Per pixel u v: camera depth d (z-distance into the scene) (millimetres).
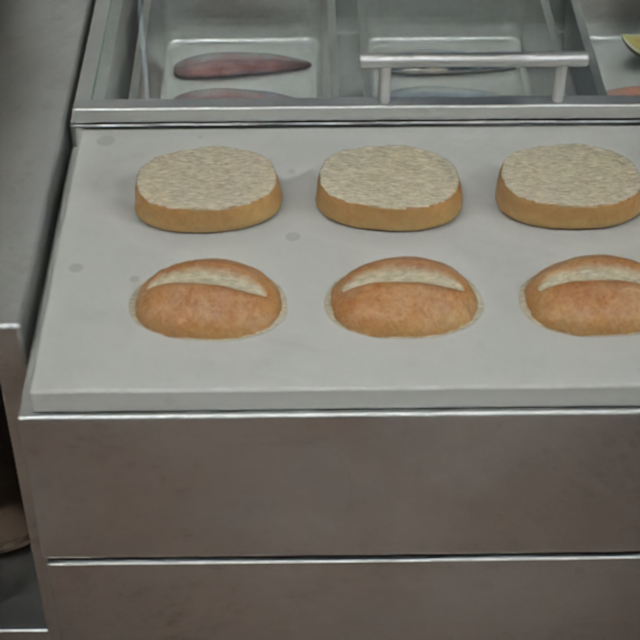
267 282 1046
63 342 1017
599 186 1111
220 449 1010
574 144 1151
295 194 1147
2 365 1053
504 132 1213
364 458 1018
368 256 1089
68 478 1026
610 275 1040
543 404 994
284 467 1022
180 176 1121
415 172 1125
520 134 1210
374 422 996
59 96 1255
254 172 1124
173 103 1216
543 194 1102
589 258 1046
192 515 1052
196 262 1043
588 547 1079
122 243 1101
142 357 1005
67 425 994
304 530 1063
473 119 1222
